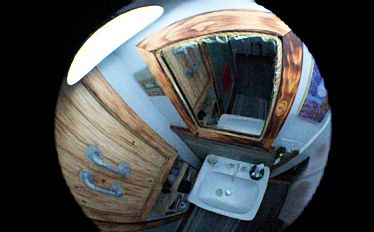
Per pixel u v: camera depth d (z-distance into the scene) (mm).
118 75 349
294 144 316
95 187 221
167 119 683
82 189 188
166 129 706
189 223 1197
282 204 828
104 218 233
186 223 1220
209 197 767
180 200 1046
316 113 138
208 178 838
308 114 167
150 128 534
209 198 759
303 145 286
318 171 358
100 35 63
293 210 464
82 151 228
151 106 565
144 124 496
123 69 361
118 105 356
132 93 442
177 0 93
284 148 361
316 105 124
